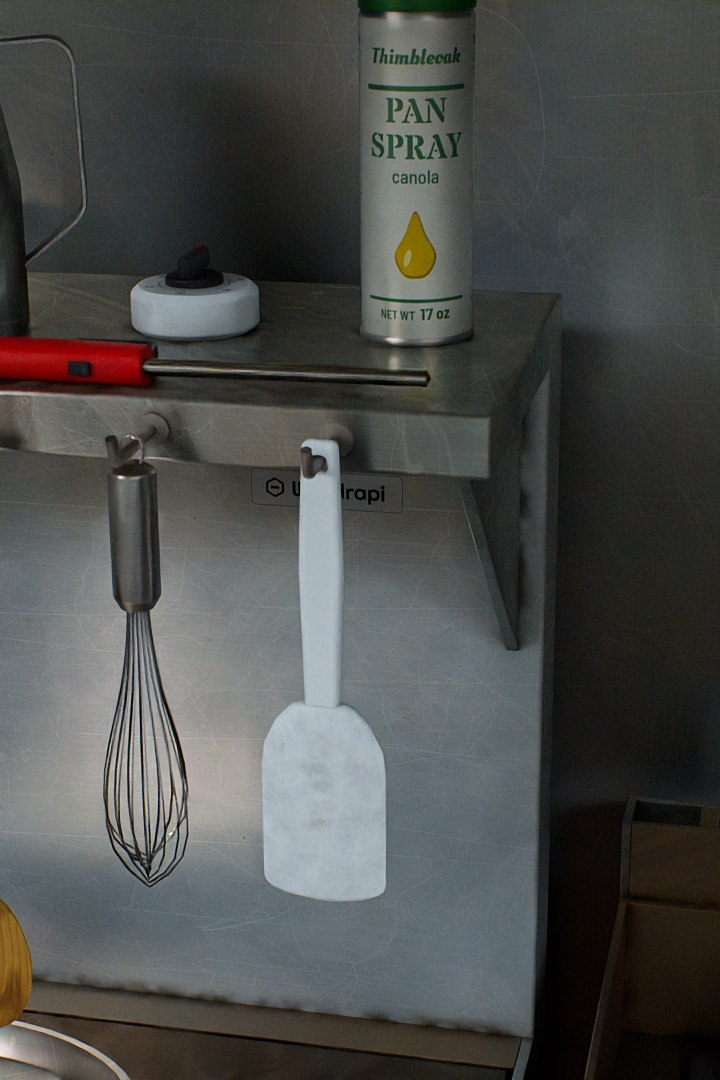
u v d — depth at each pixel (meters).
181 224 1.420
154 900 1.412
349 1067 1.351
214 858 1.390
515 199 1.363
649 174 1.338
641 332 1.375
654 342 1.375
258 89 1.376
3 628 1.365
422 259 1.123
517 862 1.339
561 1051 1.579
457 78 1.097
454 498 1.263
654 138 1.330
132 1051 1.370
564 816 1.510
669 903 1.353
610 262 1.363
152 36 1.380
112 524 1.023
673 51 1.308
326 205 1.393
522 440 1.241
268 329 1.180
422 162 1.104
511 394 1.069
